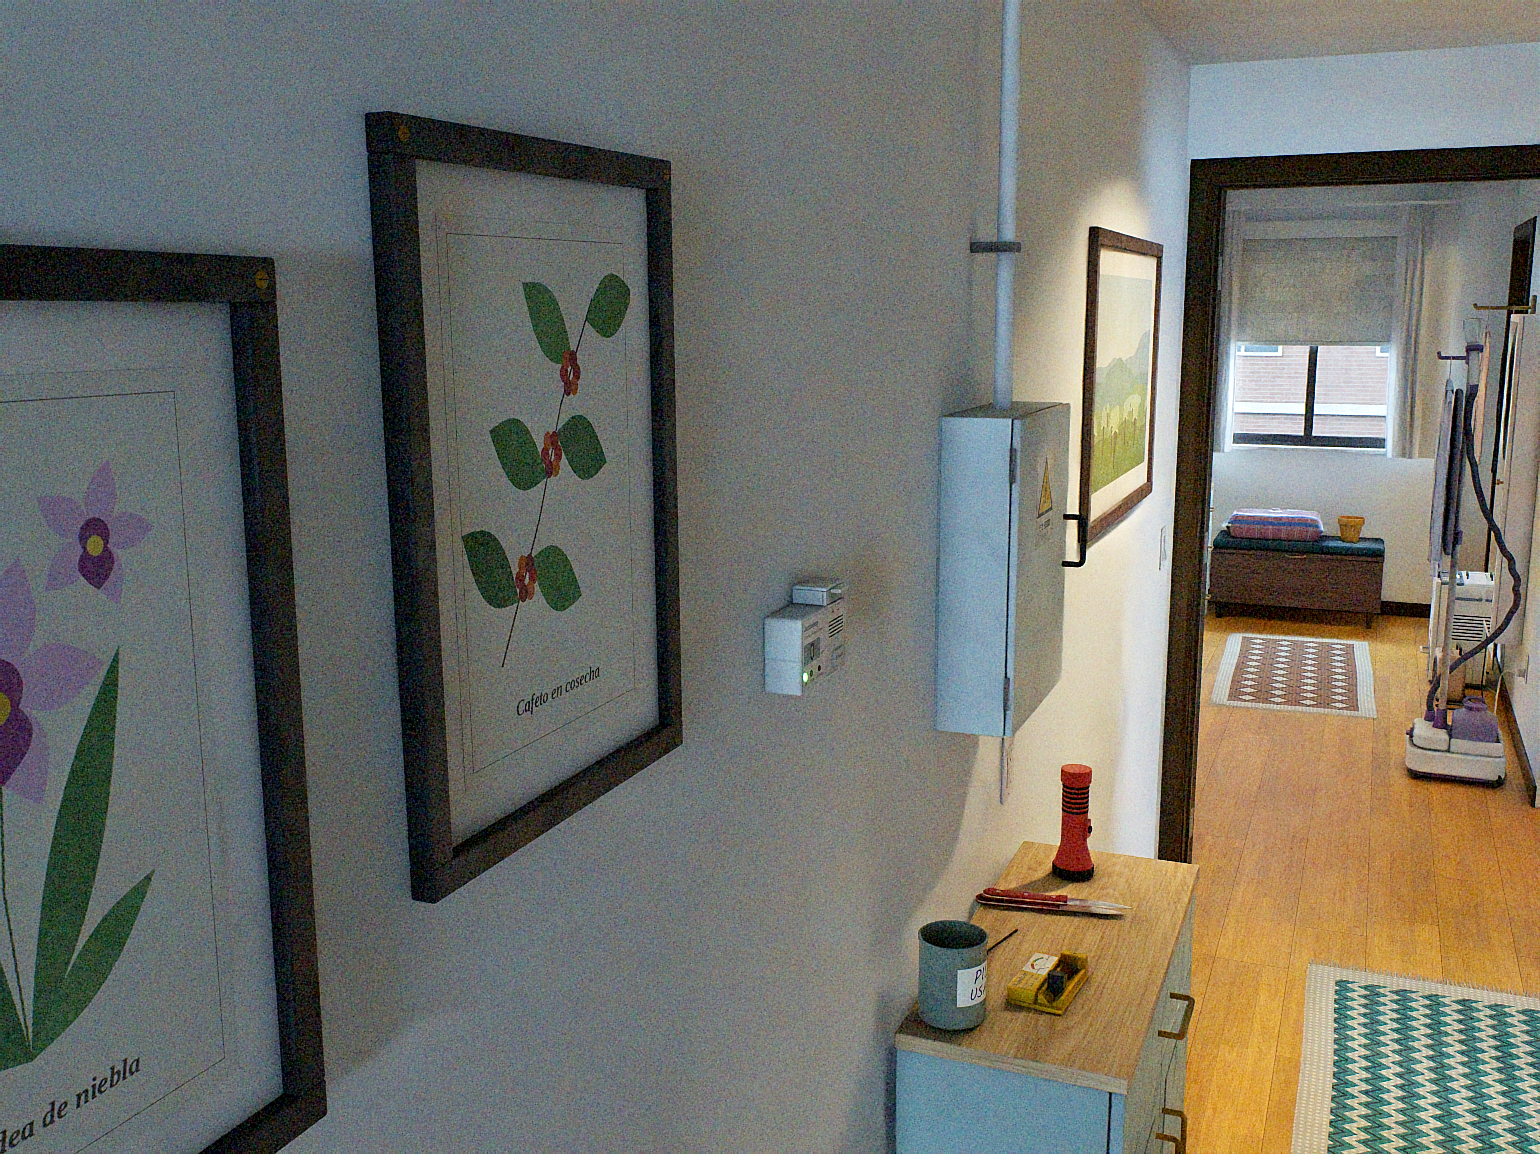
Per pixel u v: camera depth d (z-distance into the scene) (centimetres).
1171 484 404.0
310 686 78.0
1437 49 359.9
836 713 157.1
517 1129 101.1
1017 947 205.2
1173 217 371.6
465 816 91.2
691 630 121.8
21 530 59.7
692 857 125.1
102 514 63.4
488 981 96.4
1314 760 567.6
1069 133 247.7
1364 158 369.2
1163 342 370.3
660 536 112.4
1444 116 361.8
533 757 98.2
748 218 126.8
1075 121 251.6
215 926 71.5
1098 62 266.9
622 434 106.6
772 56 129.3
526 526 95.4
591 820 108.0
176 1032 69.6
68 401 61.4
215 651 70.3
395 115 78.4
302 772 75.1
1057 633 212.5
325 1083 78.6
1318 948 403.1
